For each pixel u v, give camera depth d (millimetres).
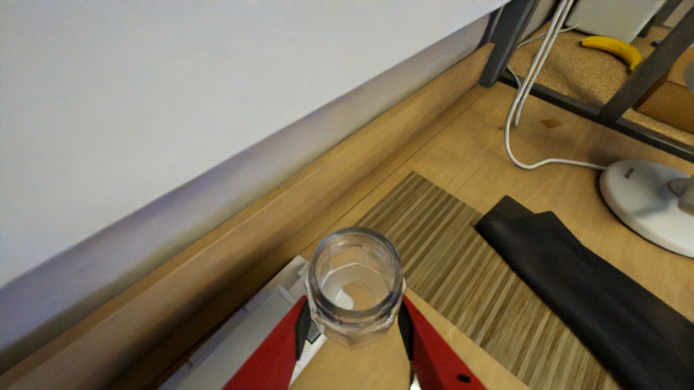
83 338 211
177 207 250
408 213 406
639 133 567
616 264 375
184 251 256
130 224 225
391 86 419
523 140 527
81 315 238
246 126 115
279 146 306
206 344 268
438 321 316
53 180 76
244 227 284
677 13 1095
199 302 298
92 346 222
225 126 108
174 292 259
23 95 63
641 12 756
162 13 74
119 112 79
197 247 259
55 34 62
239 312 288
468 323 316
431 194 431
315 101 139
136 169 91
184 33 80
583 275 359
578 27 858
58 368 209
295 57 114
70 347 206
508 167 479
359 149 380
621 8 776
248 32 94
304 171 326
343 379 277
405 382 279
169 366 276
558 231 400
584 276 358
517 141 524
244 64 99
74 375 224
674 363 301
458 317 320
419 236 383
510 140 525
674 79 555
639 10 757
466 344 303
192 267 258
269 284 308
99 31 67
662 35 902
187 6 77
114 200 92
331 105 335
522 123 561
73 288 219
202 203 269
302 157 350
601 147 528
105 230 212
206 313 308
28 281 192
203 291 293
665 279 365
